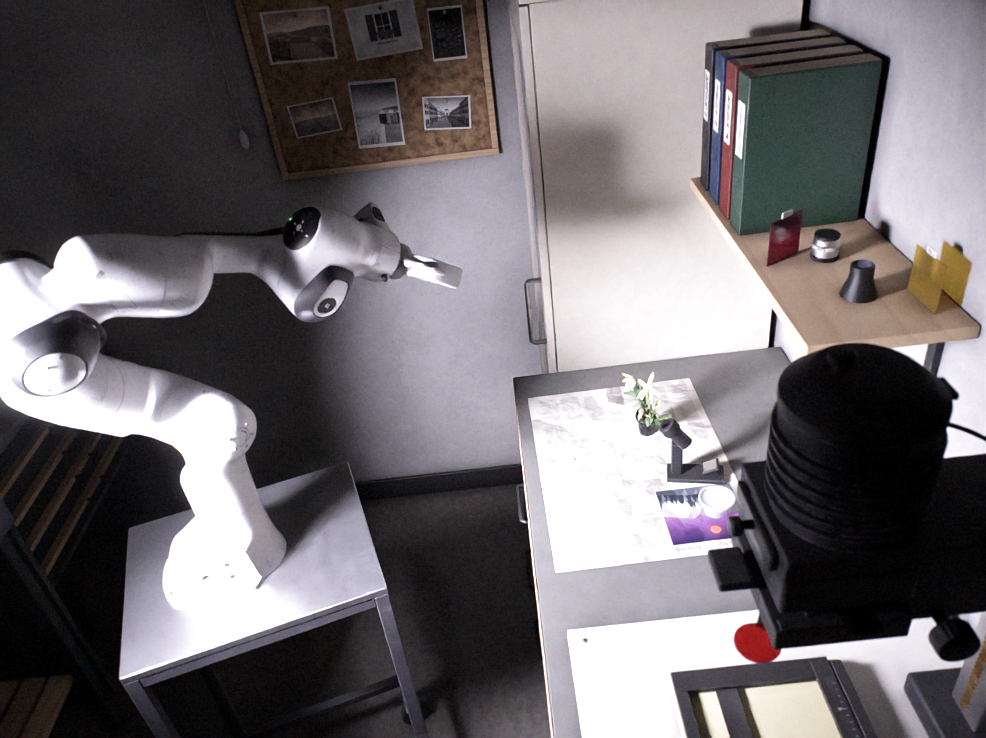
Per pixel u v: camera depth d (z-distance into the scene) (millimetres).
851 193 1355
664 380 1839
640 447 1652
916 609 823
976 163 1053
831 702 1089
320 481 1629
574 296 1837
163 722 1362
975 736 1016
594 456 1644
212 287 2438
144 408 1152
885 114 1279
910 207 1235
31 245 2337
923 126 1171
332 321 2523
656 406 1760
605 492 1553
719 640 1221
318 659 2388
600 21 1503
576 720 1165
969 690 1015
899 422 677
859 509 725
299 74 2086
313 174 2233
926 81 1150
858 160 1323
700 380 1823
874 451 681
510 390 2704
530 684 2237
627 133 1626
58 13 1990
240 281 2431
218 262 1191
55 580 2152
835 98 1262
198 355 2574
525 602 2477
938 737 1030
